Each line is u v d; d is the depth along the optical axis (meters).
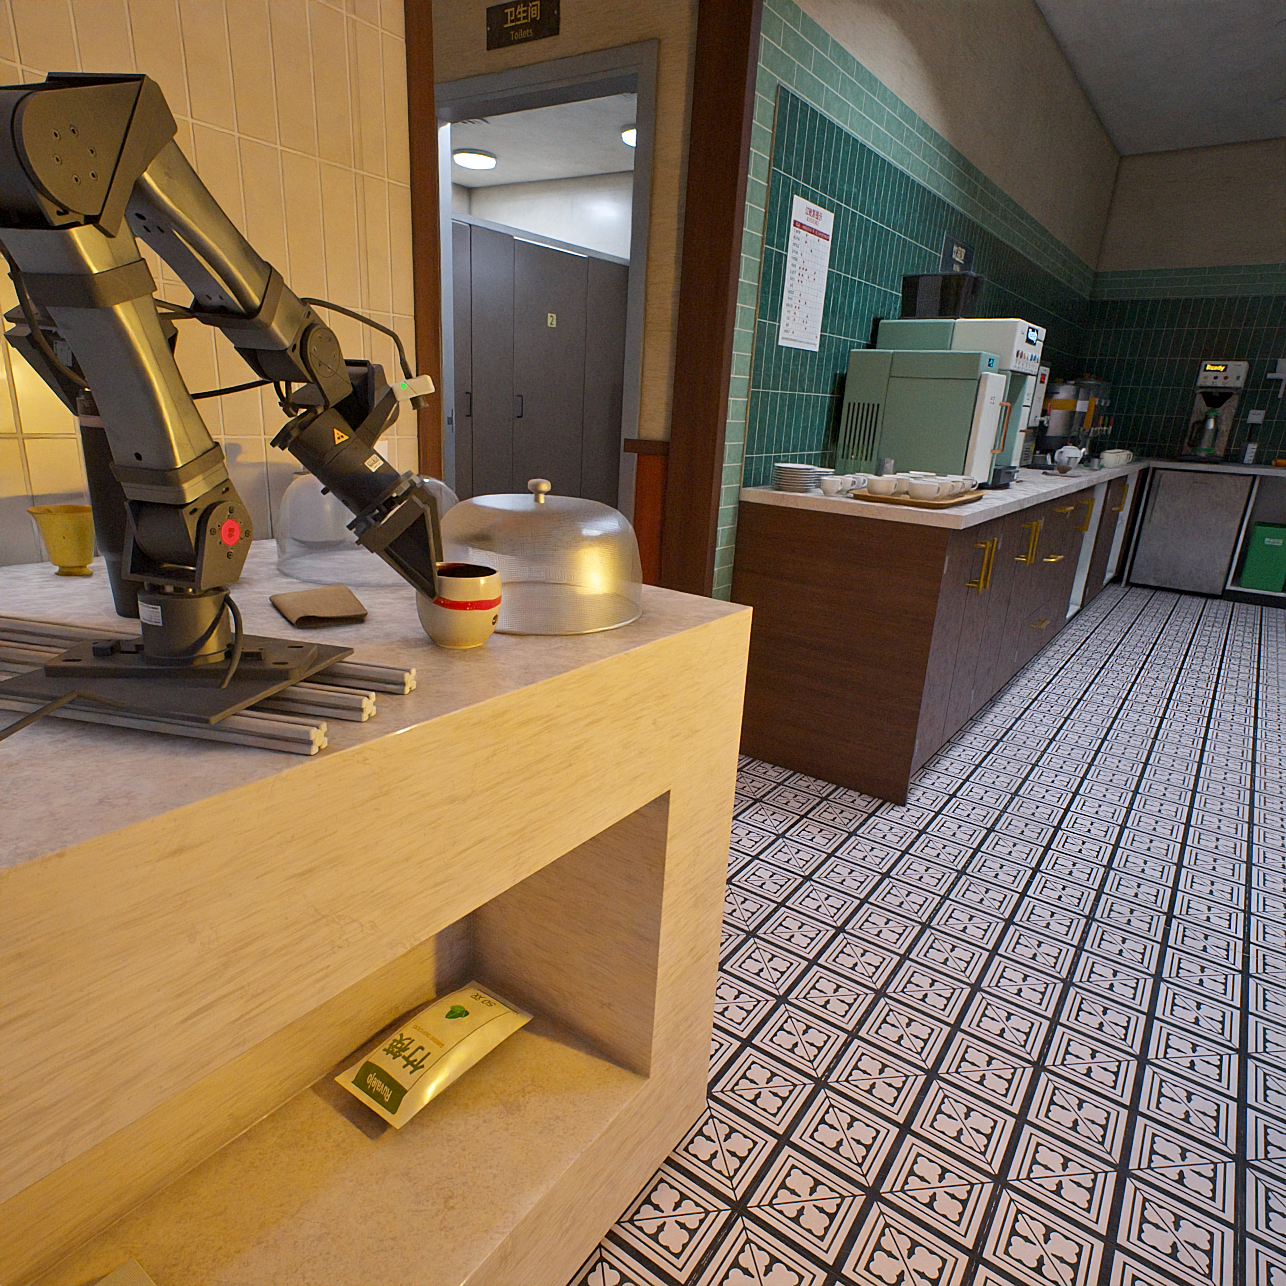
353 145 1.402
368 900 0.694
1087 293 6.397
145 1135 0.984
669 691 1.022
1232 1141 1.484
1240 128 5.586
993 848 2.390
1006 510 2.726
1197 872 2.340
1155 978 1.887
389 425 0.911
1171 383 6.305
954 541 2.415
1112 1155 1.435
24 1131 0.515
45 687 0.659
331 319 1.429
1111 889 2.225
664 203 2.487
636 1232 1.248
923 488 2.441
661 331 2.578
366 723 0.693
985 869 2.278
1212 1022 1.766
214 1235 0.968
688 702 1.067
